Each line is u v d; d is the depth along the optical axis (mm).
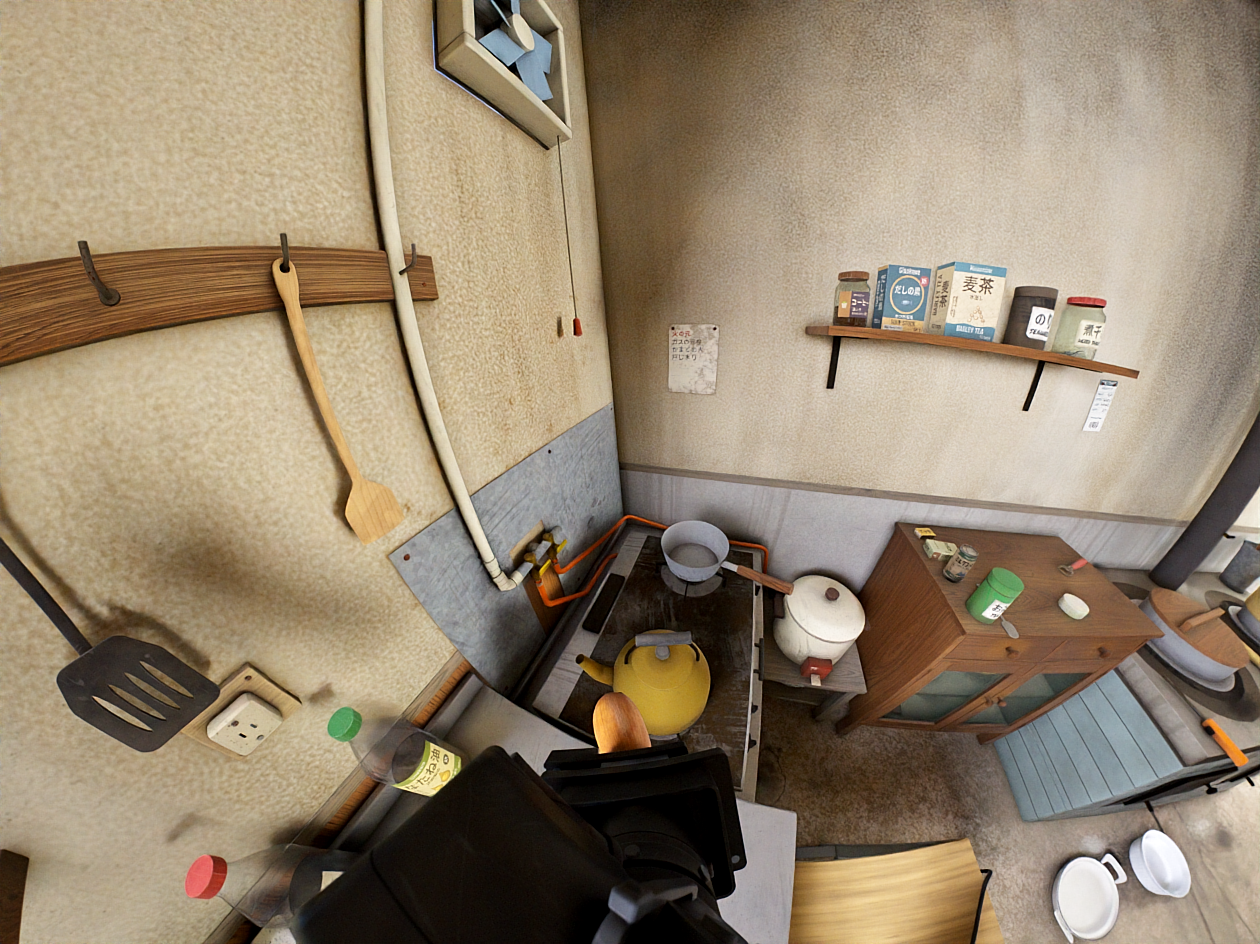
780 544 928
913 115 285
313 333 197
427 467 349
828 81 323
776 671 730
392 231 228
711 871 59
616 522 1083
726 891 58
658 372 841
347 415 243
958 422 527
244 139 87
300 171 138
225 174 88
